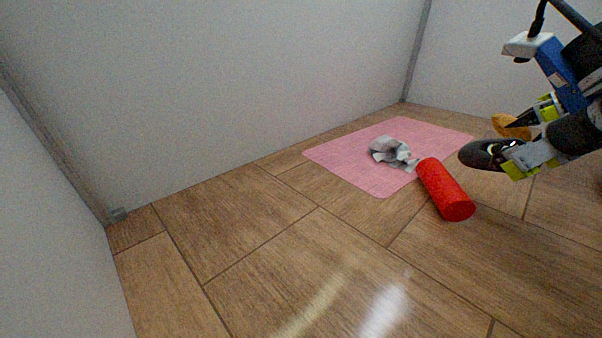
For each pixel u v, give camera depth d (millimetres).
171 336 260
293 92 605
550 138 295
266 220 418
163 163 445
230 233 392
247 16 442
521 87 800
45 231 181
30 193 191
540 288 310
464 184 517
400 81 1020
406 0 794
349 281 318
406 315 280
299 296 300
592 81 238
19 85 272
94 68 325
